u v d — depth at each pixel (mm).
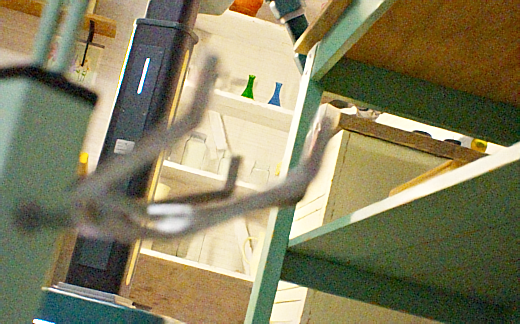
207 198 689
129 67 2325
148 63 2311
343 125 2356
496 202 1151
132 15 4266
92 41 4216
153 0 2371
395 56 2075
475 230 1351
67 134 542
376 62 2141
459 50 1953
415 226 1431
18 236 522
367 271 2087
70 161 544
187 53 2345
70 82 541
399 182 2370
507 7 1699
